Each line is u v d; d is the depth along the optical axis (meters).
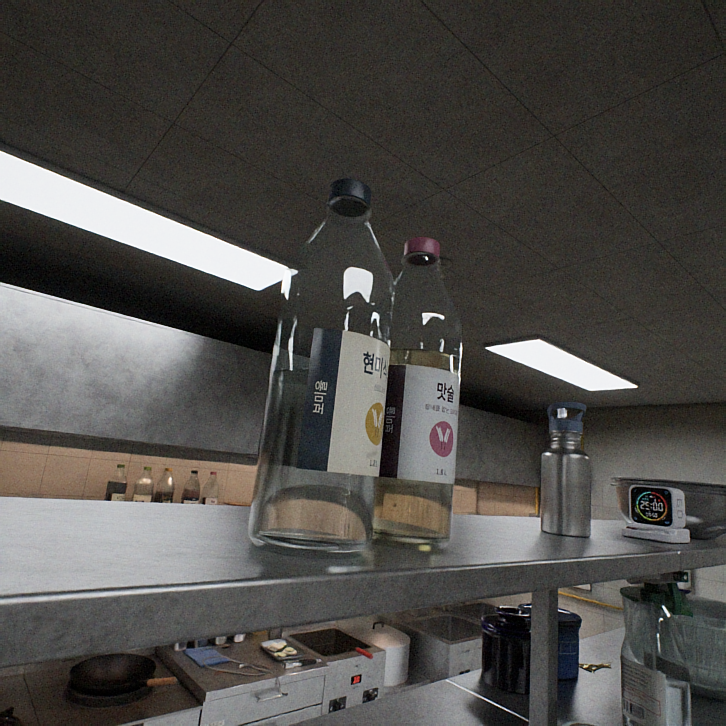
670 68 0.837
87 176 1.355
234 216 1.494
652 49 0.805
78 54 0.936
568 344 2.429
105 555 0.279
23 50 0.939
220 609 0.245
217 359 2.221
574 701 0.866
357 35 0.835
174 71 0.953
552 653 0.769
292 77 0.939
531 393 3.740
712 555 0.765
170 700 2.144
